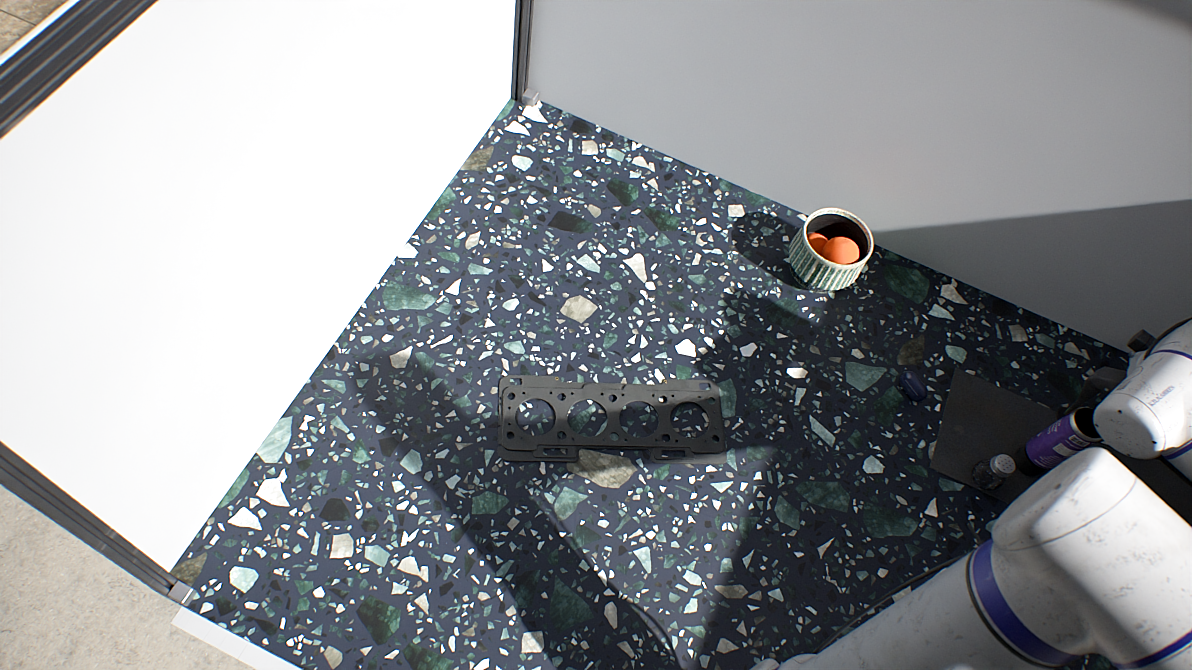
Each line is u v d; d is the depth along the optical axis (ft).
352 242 5.035
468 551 4.895
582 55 6.086
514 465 5.178
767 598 4.966
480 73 5.797
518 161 6.324
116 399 3.525
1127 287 5.668
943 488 5.440
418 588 4.764
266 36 3.420
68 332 3.081
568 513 5.073
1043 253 5.741
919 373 5.838
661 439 5.348
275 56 3.534
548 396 5.400
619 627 4.789
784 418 5.549
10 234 2.645
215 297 3.897
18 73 2.347
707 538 5.098
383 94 4.591
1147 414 3.845
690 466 5.309
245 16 3.246
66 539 6.854
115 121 2.853
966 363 5.923
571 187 6.264
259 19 3.332
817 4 4.999
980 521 5.359
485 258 5.876
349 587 4.723
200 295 3.775
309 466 5.026
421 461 5.121
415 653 4.598
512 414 5.312
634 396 5.471
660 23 5.579
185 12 2.940
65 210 2.815
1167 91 4.538
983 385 5.841
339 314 5.314
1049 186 5.308
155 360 3.667
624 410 5.442
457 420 5.275
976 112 5.117
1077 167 5.121
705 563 5.024
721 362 5.696
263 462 5.005
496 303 5.713
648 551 5.018
